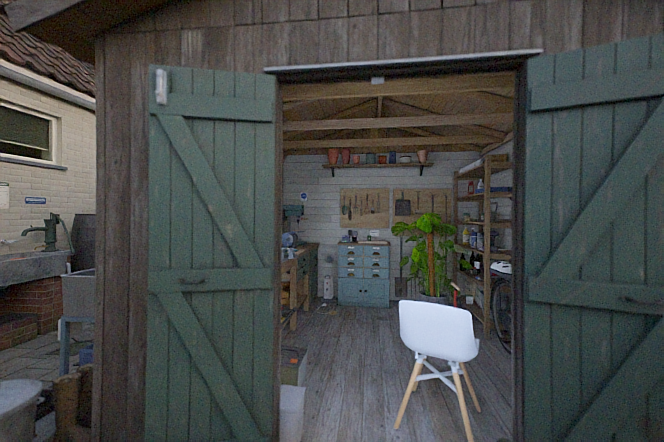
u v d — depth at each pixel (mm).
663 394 1117
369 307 4154
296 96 2243
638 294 1124
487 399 2122
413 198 4415
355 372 2449
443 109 3441
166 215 1362
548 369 1254
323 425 1841
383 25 1397
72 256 3780
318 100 3277
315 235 4635
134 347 1571
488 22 1336
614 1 1271
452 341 1694
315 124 3037
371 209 4445
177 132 1348
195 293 1382
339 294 4181
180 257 1372
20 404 1364
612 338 1173
